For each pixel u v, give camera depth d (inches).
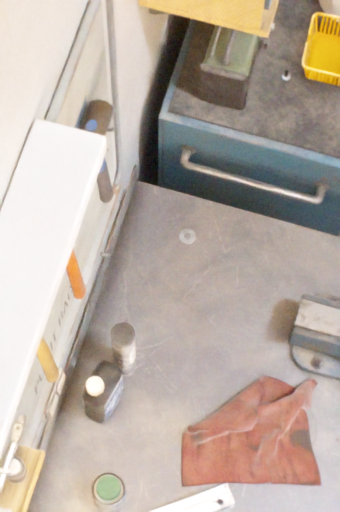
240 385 118.28
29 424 109.65
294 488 114.40
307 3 128.07
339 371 117.23
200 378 118.80
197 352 119.73
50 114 87.17
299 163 123.81
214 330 120.39
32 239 80.72
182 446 116.16
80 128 93.87
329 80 124.54
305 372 118.25
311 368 117.54
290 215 135.33
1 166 79.52
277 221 123.90
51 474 116.54
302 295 116.89
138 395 118.65
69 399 118.99
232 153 126.67
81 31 89.39
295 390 116.15
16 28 73.81
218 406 117.71
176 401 118.18
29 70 79.62
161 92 139.65
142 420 117.76
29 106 82.27
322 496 113.93
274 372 118.48
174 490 115.18
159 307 121.60
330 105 123.67
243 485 114.87
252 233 123.64
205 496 113.08
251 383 118.27
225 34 120.58
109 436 117.44
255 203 135.51
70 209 81.27
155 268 123.05
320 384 117.73
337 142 122.18
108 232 119.19
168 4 108.40
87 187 81.77
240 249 123.13
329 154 121.78
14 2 71.79
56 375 100.67
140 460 116.42
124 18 106.11
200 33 127.59
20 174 82.41
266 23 107.62
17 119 80.15
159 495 115.12
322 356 117.87
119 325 111.59
